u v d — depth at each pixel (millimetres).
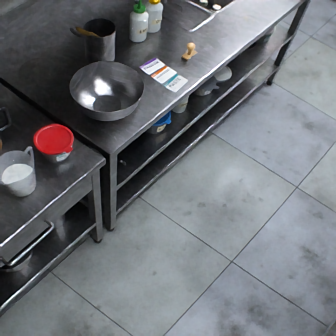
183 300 2211
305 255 2389
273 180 2615
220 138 2738
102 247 2319
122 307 2167
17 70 1791
